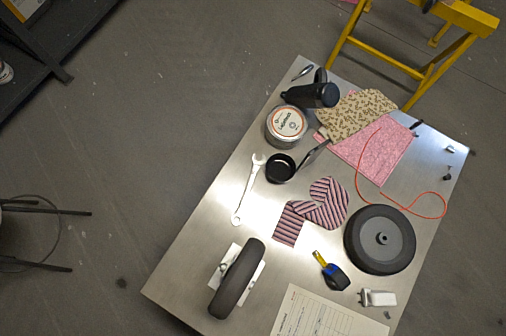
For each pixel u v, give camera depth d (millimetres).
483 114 1924
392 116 1000
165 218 1628
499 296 1613
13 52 1650
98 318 1473
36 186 1635
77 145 1713
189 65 1902
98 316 1475
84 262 1541
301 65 1035
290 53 1970
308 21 2051
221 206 884
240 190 901
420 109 1909
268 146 945
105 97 1807
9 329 1439
